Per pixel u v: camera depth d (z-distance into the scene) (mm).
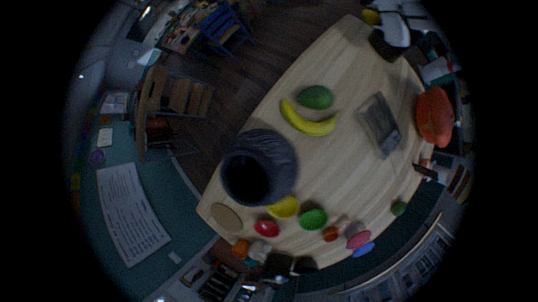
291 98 309
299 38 963
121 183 466
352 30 182
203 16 442
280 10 904
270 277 225
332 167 296
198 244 919
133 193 609
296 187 333
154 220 672
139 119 571
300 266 288
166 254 428
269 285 182
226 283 1436
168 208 1020
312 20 825
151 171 1165
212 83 1378
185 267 455
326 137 293
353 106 256
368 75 217
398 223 423
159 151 1588
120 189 402
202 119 1484
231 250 366
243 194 240
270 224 369
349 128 269
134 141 986
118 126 714
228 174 242
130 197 521
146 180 973
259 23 1056
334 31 216
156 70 461
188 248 754
